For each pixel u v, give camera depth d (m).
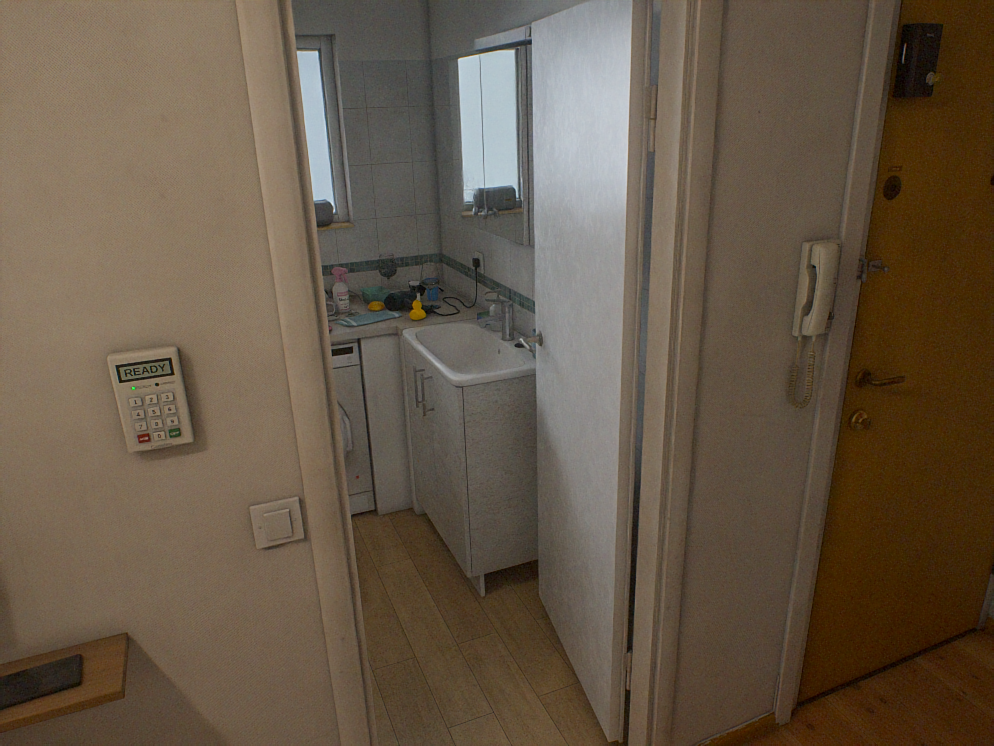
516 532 2.721
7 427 1.092
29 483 1.129
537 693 2.294
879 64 1.506
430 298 3.409
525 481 2.662
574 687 2.313
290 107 1.096
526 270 2.752
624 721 2.179
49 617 1.207
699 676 1.934
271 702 1.432
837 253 1.566
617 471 1.756
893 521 2.097
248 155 1.104
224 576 1.308
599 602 2.004
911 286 1.811
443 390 2.585
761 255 1.559
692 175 1.412
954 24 1.598
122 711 1.313
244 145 1.098
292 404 1.248
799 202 1.554
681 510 1.688
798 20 1.409
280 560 1.342
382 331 3.031
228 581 1.314
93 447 1.150
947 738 2.080
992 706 2.183
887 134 1.622
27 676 1.155
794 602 1.974
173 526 1.242
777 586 1.942
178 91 1.041
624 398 1.689
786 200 1.538
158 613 1.281
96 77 0.997
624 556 1.847
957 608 2.398
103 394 1.131
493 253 3.032
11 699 1.110
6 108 0.968
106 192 1.046
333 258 3.475
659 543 1.715
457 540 2.743
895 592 2.220
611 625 1.926
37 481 1.133
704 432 1.658
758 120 1.446
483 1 2.711
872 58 1.494
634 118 1.471
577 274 1.878
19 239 1.022
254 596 1.344
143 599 1.262
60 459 1.136
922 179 1.709
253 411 1.233
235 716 1.410
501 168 2.427
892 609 2.243
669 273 1.491
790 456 1.798
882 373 1.871
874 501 2.031
